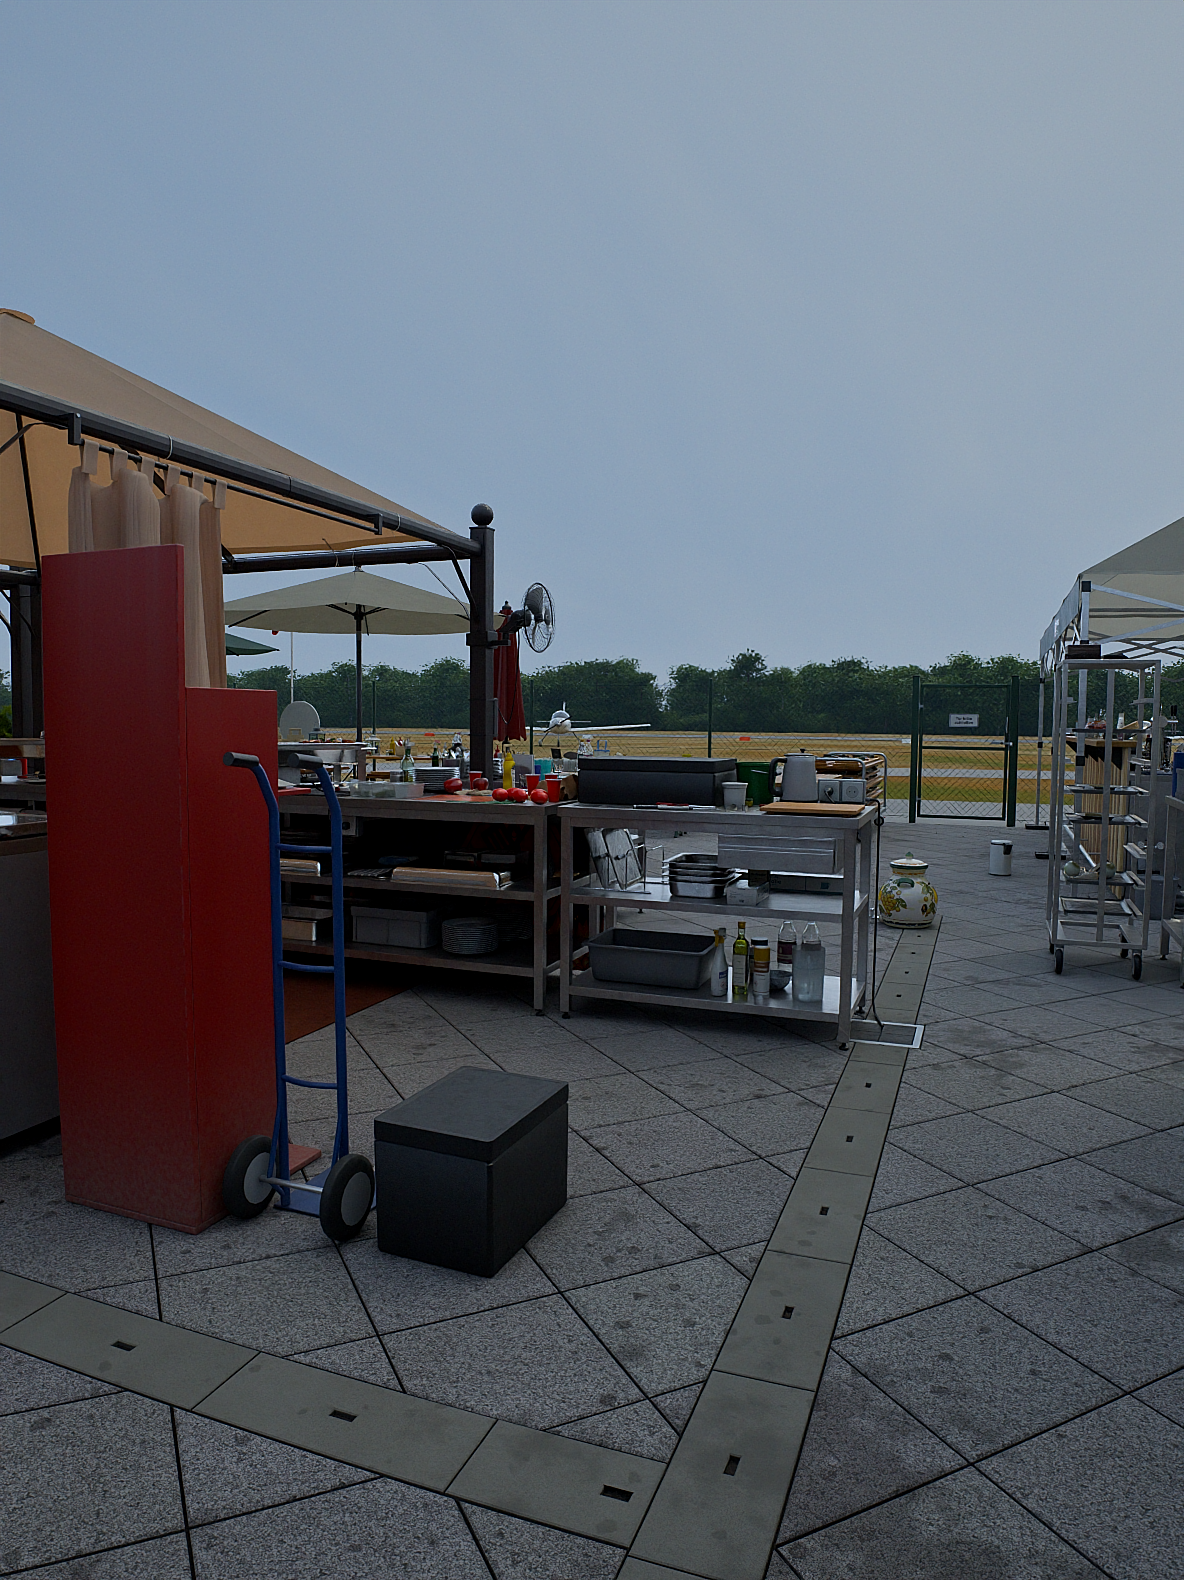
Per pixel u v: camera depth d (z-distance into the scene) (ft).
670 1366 6.371
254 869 8.479
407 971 16.516
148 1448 5.494
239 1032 8.358
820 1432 5.736
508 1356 6.466
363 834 15.390
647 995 13.595
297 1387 6.092
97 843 7.984
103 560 7.779
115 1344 6.484
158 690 7.663
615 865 14.219
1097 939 16.341
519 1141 7.729
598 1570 4.738
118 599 7.748
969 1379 6.205
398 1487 5.275
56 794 8.109
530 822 14.004
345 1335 6.651
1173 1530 4.897
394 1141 7.610
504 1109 7.935
